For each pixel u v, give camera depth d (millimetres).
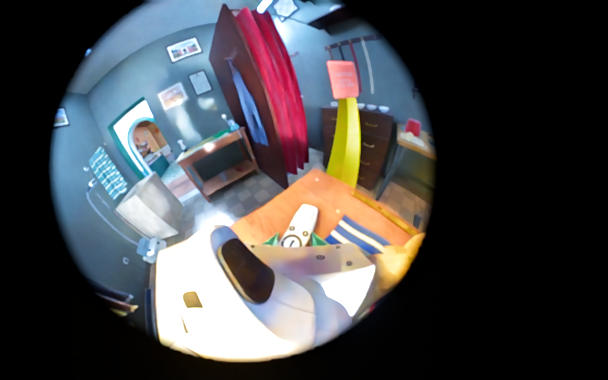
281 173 1259
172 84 1195
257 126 1090
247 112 1120
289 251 87
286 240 167
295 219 197
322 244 114
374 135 516
